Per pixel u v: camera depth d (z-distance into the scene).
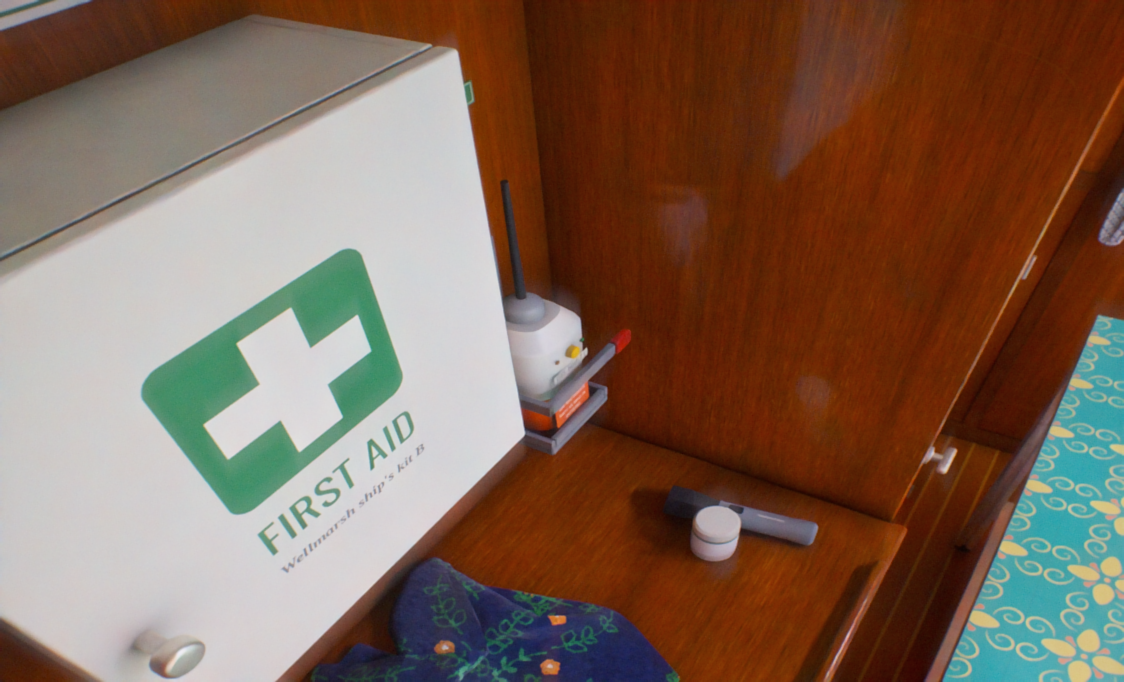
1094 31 0.553
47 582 0.392
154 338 0.381
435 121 0.476
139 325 0.372
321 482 0.537
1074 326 1.834
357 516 0.591
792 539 1.025
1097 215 1.620
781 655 0.932
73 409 0.362
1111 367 1.306
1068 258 1.715
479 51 0.712
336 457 0.539
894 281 0.780
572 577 1.017
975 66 0.604
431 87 0.461
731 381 0.999
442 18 0.658
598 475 1.135
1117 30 0.547
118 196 0.356
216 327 0.409
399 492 0.625
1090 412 1.237
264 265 0.417
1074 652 0.959
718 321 0.930
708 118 0.738
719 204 0.805
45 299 0.330
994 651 0.963
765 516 1.034
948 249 0.728
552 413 0.859
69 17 0.433
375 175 0.454
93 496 0.392
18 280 0.318
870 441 0.967
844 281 0.807
